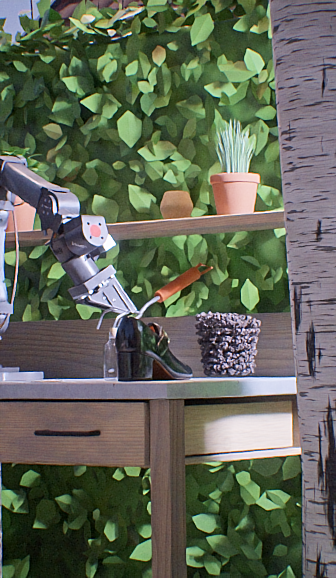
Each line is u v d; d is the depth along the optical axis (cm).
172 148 384.1
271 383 321.3
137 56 389.0
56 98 404.4
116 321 340.7
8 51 409.3
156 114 389.0
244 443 324.3
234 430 321.9
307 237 284.4
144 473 383.9
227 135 347.6
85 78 399.3
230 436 320.8
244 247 371.9
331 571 279.6
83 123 401.6
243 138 373.9
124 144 391.4
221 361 333.5
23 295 412.8
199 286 379.4
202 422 314.1
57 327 382.5
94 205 394.9
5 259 412.8
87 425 308.0
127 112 389.0
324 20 282.7
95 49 400.7
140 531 384.0
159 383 297.2
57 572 404.0
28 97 409.6
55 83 405.0
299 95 285.4
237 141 374.9
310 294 284.2
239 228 346.7
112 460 304.2
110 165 397.0
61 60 407.1
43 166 406.8
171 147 384.3
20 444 317.9
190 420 311.3
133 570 389.9
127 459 302.1
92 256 341.9
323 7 282.8
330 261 281.5
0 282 360.9
